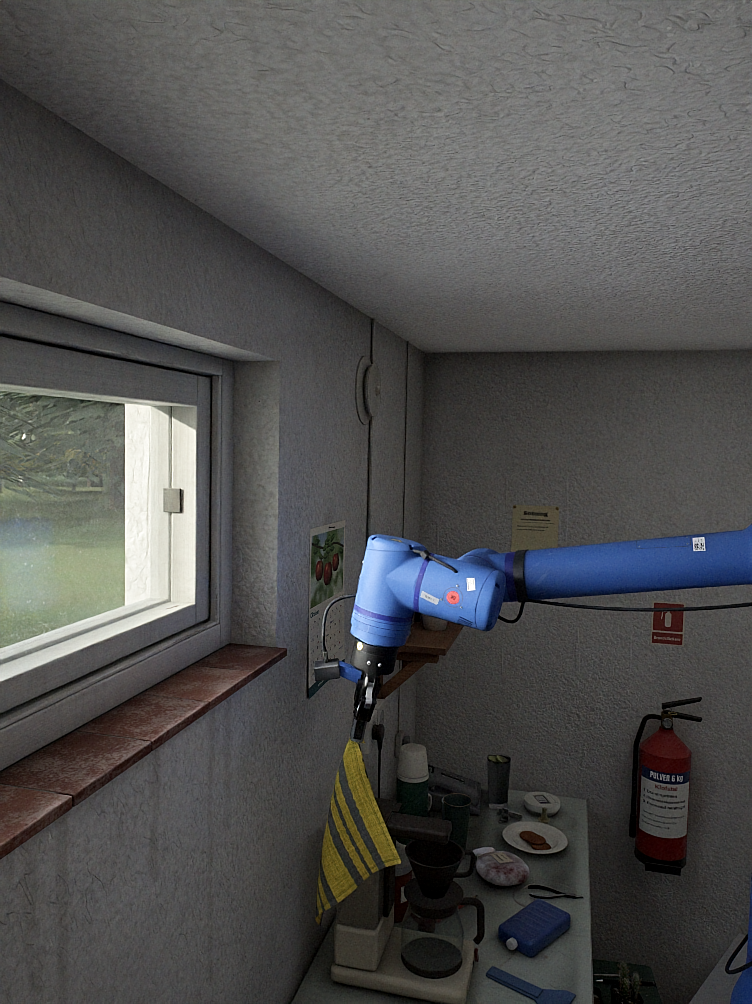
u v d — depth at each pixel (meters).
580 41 0.592
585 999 1.508
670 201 0.965
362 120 0.745
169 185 0.947
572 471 2.477
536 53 0.611
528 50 0.607
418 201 0.987
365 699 1.242
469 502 2.567
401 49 0.610
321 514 1.582
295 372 1.405
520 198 0.966
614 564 1.251
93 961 0.862
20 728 0.857
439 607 1.217
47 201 0.740
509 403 2.514
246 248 1.180
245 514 1.364
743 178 0.879
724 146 0.788
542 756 2.558
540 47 0.602
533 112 0.718
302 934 1.569
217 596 1.328
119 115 0.746
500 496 2.540
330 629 1.669
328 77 0.659
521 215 1.036
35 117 0.719
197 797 1.093
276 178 0.913
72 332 0.918
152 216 0.920
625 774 2.494
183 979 1.074
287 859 1.465
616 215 1.027
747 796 2.405
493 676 2.583
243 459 1.358
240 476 1.362
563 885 1.900
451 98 0.693
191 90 0.689
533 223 1.072
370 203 0.999
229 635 1.376
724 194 0.934
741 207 0.982
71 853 0.816
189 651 1.233
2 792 0.781
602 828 2.523
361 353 1.825
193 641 1.244
